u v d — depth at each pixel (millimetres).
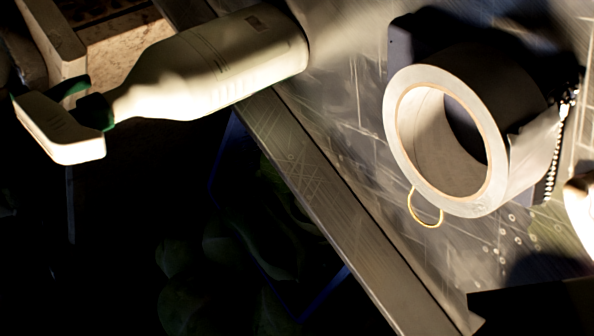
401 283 716
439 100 545
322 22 675
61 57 834
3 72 905
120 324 1834
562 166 517
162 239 1376
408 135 536
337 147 744
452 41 530
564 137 504
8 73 915
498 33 513
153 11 894
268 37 689
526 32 493
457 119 545
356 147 716
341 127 723
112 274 1510
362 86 667
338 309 1223
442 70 467
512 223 582
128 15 883
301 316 1128
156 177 1251
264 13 711
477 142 538
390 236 734
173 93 646
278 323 1195
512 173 460
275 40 689
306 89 746
